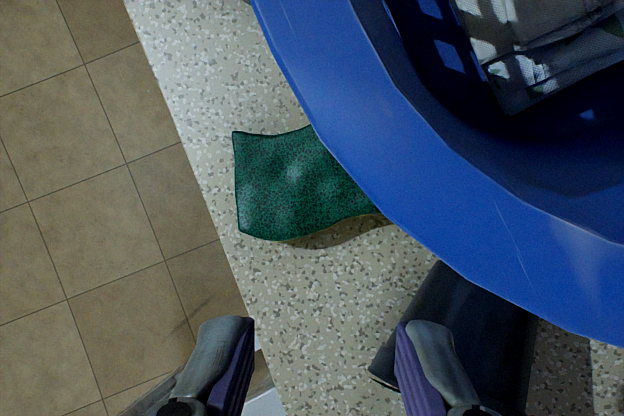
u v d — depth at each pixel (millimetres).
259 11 108
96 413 1331
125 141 1320
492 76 302
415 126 105
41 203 1345
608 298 101
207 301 1300
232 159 355
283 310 352
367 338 346
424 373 119
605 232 106
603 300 101
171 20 359
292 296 351
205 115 357
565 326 102
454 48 335
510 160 184
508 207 103
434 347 128
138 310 1319
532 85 300
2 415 1357
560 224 102
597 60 296
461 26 334
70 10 1332
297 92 108
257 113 353
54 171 1341
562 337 332
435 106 197
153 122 1312
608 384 330
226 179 356
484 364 266
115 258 1325
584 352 331
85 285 1334
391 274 344
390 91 105
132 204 1320
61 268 1340
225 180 356
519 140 322
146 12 361
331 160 321
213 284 1298
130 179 1320
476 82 333
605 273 101
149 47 361
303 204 324
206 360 121
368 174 106
